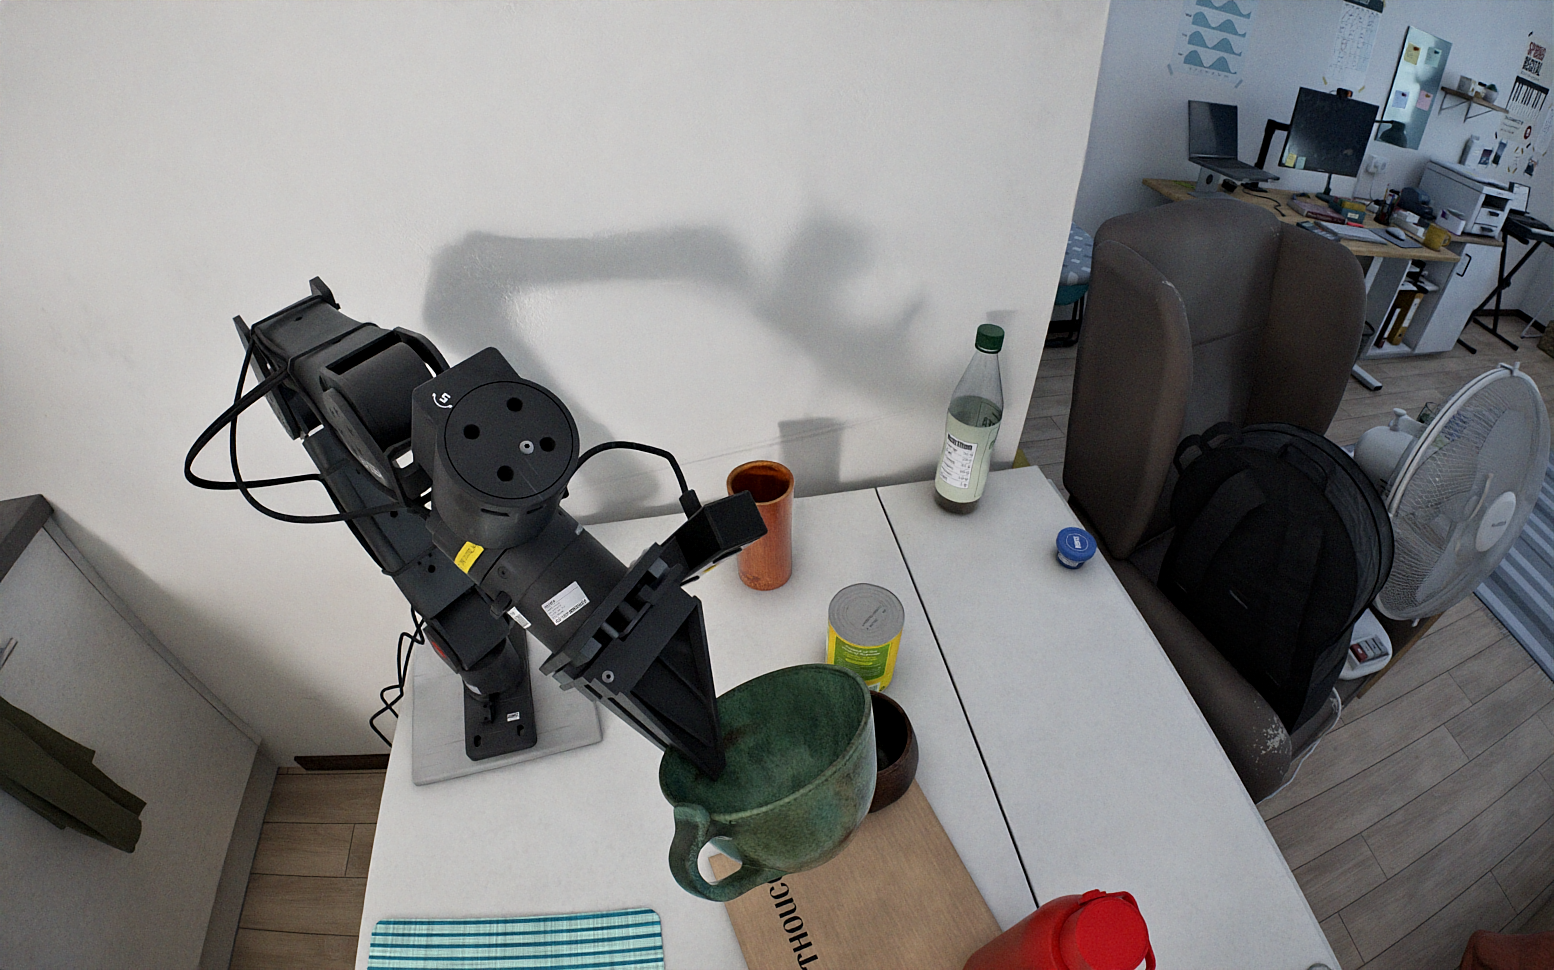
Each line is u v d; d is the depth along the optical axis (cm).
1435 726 119.9
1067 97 62.2
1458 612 145.7
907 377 83.4
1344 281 95.6
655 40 53.4
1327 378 104.4
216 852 91.6
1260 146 228.2
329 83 48.9
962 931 46.4
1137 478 88.3
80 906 58.3
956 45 57.5
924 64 58.4
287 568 85.9
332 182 54.9
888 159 64.5
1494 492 71.2
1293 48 199.8
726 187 63.9
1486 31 192.6
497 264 64.5
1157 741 58.8
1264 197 221.7
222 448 70.8
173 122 46.3
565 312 69.6
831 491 94.3
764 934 47.0
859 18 54.8
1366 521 66.2
